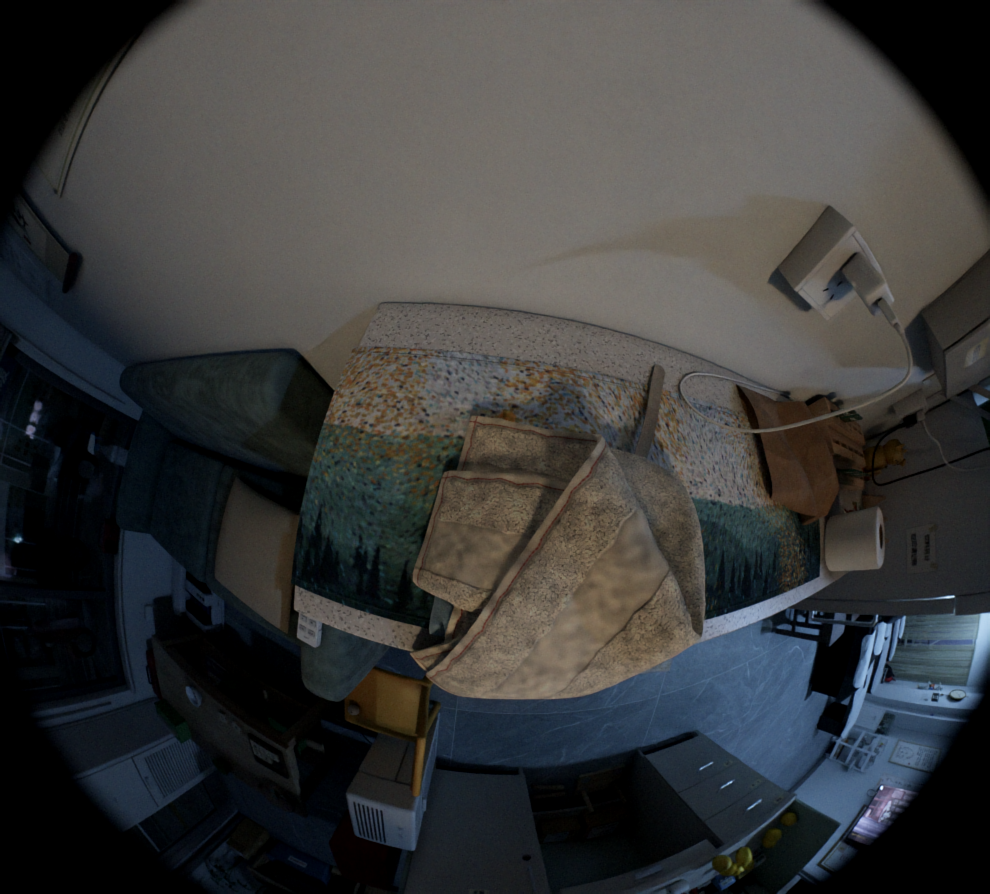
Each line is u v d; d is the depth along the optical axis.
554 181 0.126
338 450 0.197
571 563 0.125
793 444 0.228
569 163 0.110
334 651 0.345
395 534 0.180
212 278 0.173
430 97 0.066
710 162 0.072
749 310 0.175
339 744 0.542
